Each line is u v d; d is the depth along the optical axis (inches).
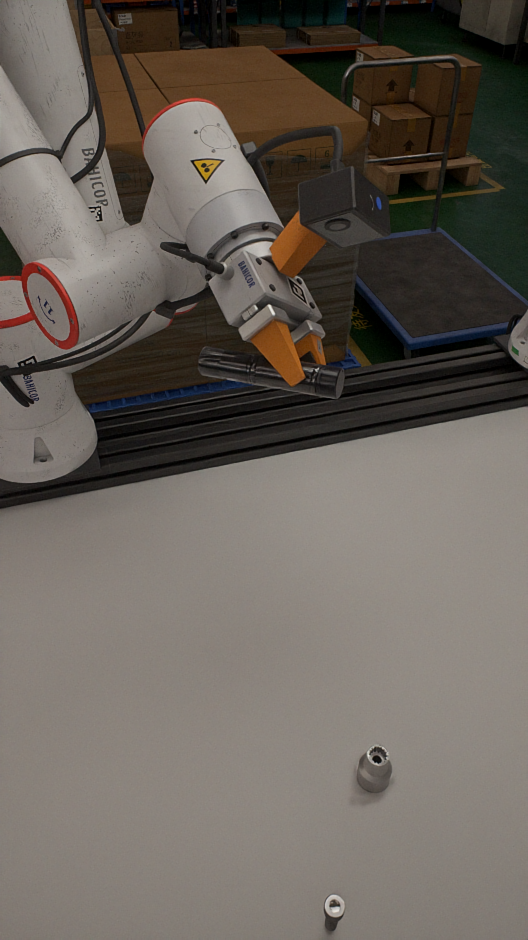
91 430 36.15
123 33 229.21
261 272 21.24
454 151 162.24
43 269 23.33
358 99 166.98
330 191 20.12
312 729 27.12
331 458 38.95
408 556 33.69
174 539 34.39
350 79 235.47
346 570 33.01
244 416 40.71
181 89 87.96
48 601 31.55
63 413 34.05
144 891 22.92
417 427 41.06
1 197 23.79
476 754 26.43
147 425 39.04
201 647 29.82
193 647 29.82
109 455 36.84
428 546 34.17
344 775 25.80
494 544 34.30
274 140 22.73
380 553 33.81
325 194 20.21
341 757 26.31
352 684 28.58
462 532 34.88
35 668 29.01
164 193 23.79
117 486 37.15
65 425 34.31
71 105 29.84
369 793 25.32
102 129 31.29
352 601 31.68
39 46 28.40
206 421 40.28
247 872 23.36
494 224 147.93
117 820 24.56
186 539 34.39
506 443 40.04
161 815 24.70
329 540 34.41
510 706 27.91
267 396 40.53
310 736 26.91
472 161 161.66
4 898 22.74
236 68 96.11
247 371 22.04
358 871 23.41
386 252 123.36
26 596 31.75
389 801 25.12
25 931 22.06
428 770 25.97
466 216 150.94
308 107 82.54
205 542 34.25
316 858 23.70
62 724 27.20
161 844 23.99
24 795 25.18
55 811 24.77
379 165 161.26
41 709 27.66
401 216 150.68
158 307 26.45
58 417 33.86
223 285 21.52
